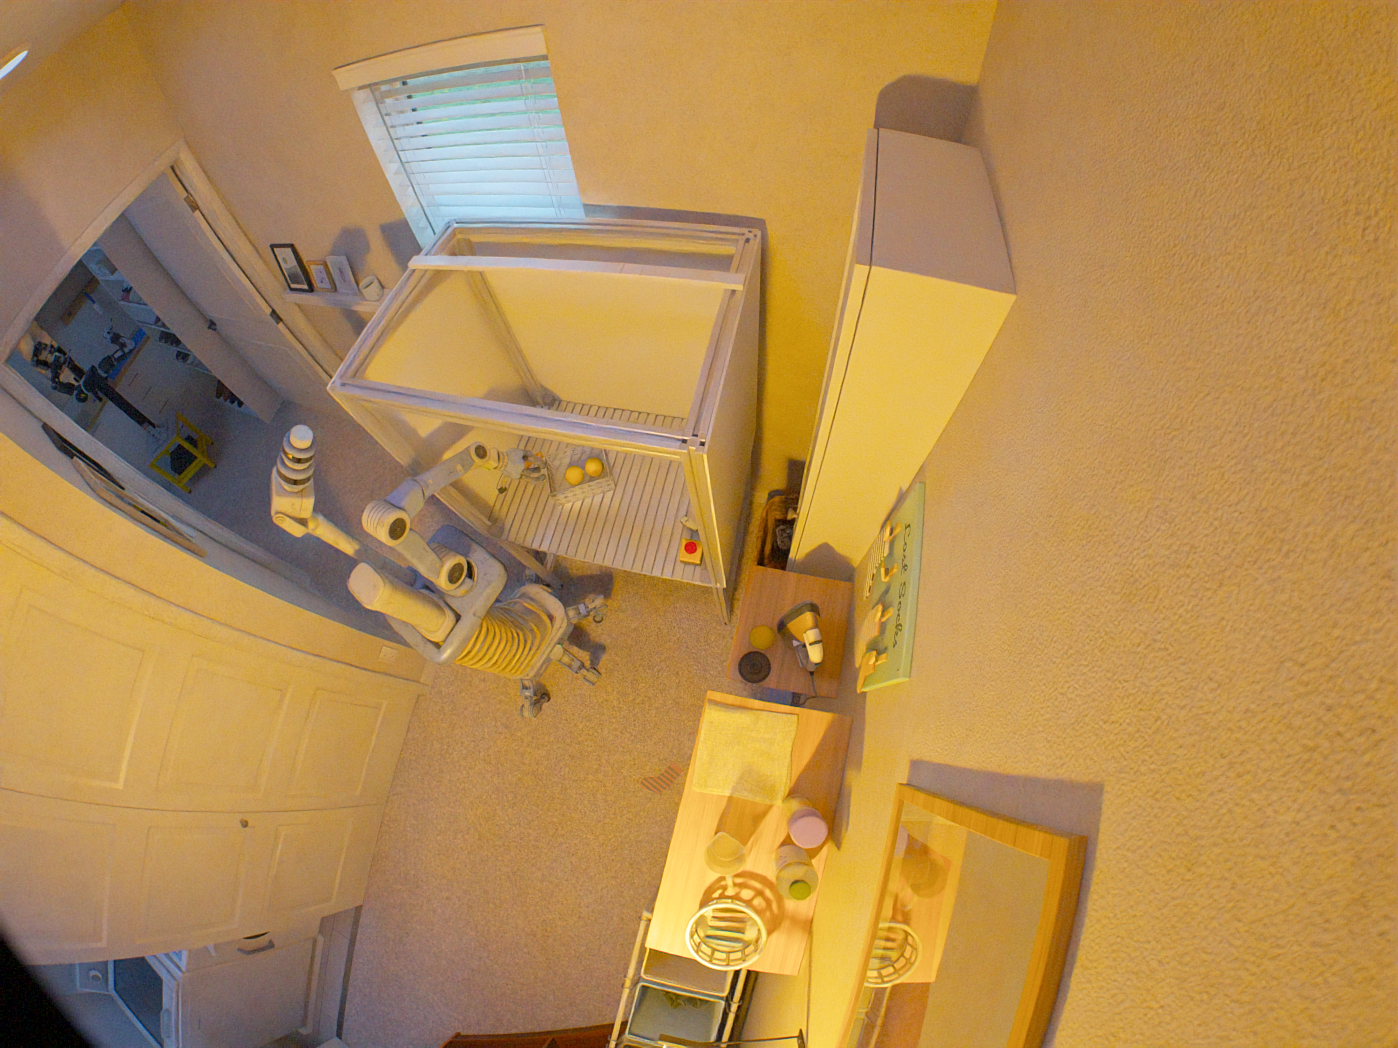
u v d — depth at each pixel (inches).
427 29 33.20
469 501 60.74
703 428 33.76
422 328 47.67
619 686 80.61
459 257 43.44
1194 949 3.62
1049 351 17.75
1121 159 12.72
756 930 28.16
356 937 45.87
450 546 57.51
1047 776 10.91
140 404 83.02
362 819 56.12
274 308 73.33
